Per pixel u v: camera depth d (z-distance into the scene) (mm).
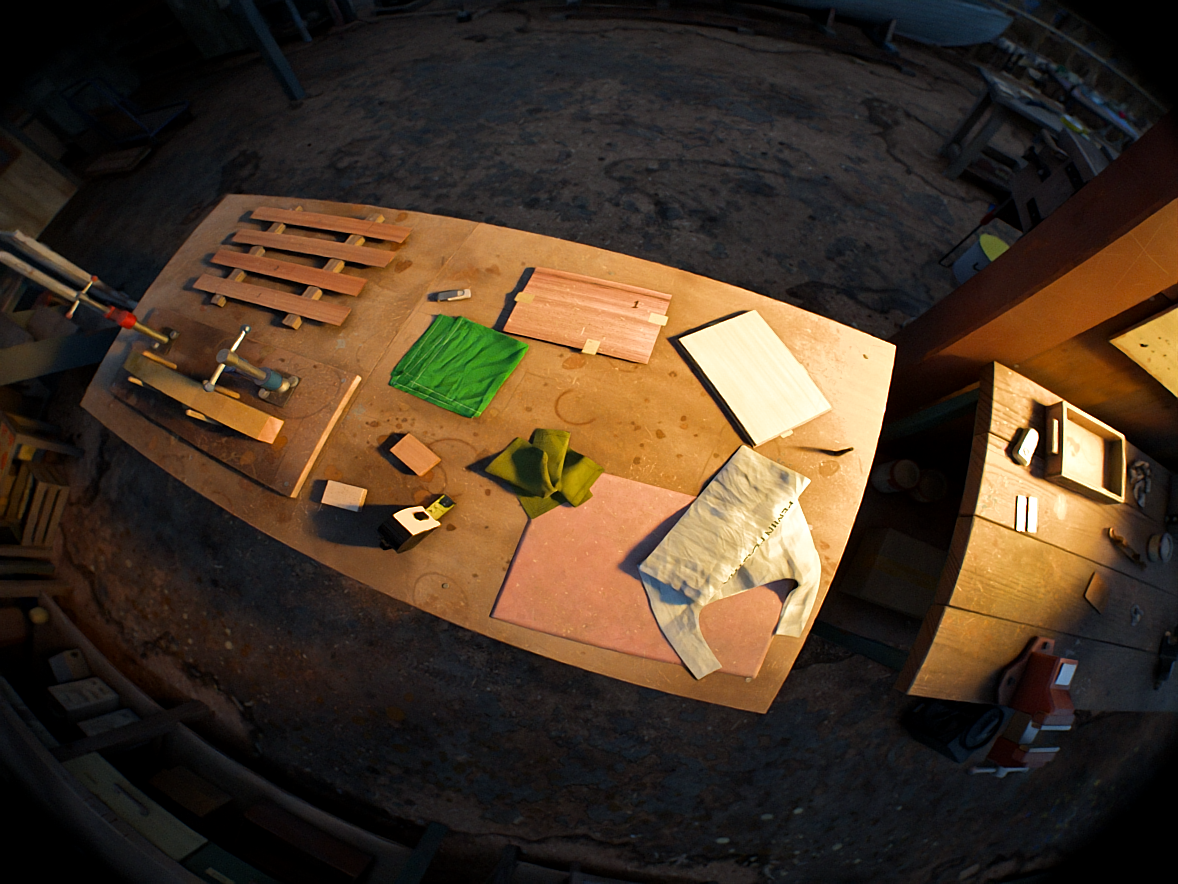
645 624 634
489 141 1982
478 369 746
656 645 624
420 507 674
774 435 697
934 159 1954
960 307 693
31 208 1976
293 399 727
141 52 2579
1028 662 497
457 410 730
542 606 645
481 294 792
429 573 662
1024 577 562
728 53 2316
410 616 1380
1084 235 357
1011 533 586
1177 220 206
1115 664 477
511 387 740
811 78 2228
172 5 1822
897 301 1667
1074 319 470
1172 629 471
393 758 1223
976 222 1827
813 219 1793
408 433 708
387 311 789
